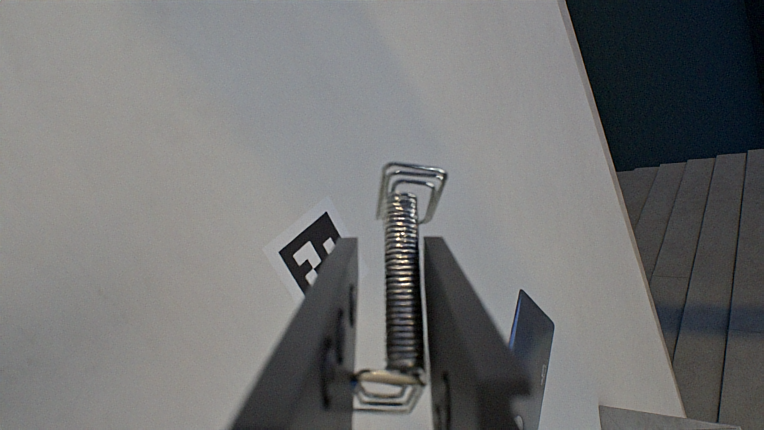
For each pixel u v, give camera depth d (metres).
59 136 0.150
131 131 0.166
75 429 0.145
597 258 0.474
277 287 0.202
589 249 0.461
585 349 0.429
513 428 0.053
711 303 1.425
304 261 0.213
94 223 0.155
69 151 0.152
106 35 0.163
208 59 0.190
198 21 0.189
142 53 0.172
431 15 0.307
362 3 0.260
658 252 1.758
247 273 0.193
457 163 0.311
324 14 0.239
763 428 1.045
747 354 1.220
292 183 0.214
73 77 0.155
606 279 0.486
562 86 0.455
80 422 0.146
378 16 0.269
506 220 0.350
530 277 0.367
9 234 0.138
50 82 0.150
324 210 0.225
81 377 0.147
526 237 0.370
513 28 0.392
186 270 0.175
